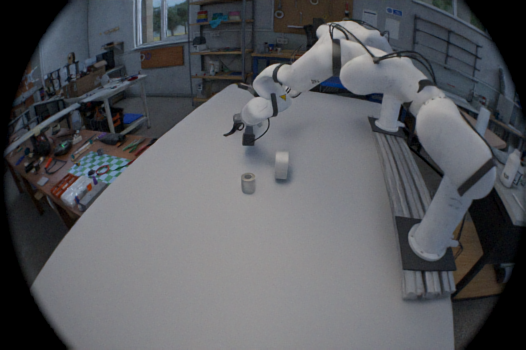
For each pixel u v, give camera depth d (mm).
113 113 2694
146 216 636
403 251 494
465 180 295
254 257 549
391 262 523
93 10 3251
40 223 1474
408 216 598
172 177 790
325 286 484
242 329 400
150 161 868
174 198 705
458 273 1071
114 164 1031
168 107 3679
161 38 3573
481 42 1954
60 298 358
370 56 390
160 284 467
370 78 404
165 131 2939
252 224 635
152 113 3494
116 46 3612
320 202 709
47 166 998
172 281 478
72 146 1186
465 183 294
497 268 966
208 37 3346
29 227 1393
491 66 2079
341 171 840
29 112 2759
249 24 3087
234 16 2775
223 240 587
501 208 685
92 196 746
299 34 3009
